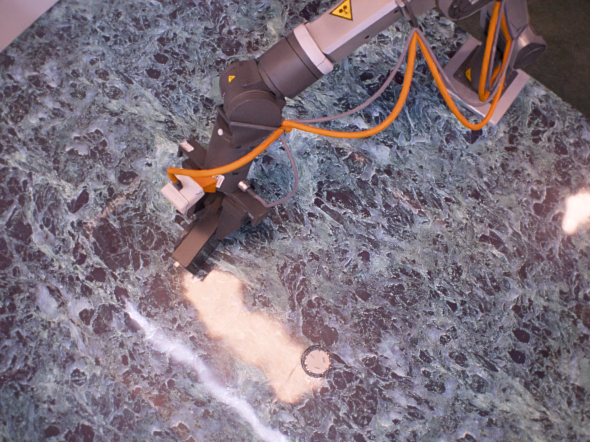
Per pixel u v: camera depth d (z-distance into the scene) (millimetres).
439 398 655
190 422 639
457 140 771
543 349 676
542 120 787
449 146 768
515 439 639
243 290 694
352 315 687
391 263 710
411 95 793
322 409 648
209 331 676
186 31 822
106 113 772
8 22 779
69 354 661
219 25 827
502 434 641
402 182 748
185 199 538
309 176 747
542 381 663
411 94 794
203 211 727
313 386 657
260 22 830
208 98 783
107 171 743
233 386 655
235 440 634
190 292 691
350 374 663
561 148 773
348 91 792
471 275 707
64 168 743
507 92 787
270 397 652
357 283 700
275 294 693
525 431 642
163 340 671
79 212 722
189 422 639
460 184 749
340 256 711
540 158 766
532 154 768
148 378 655
